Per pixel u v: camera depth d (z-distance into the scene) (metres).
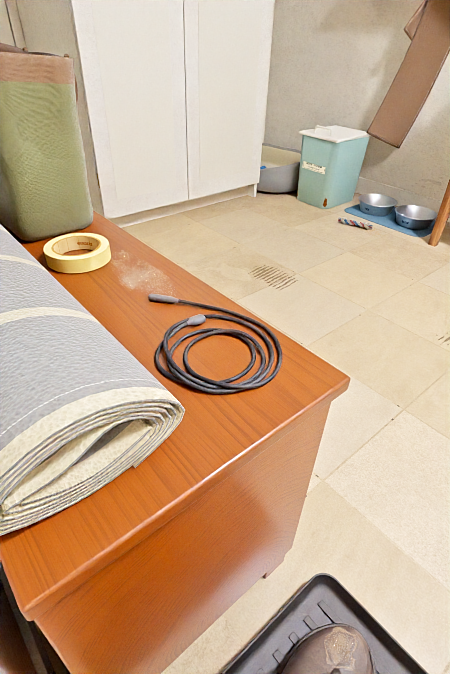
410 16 1.906
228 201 2.260
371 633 0.656
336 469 0.905
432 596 0.706
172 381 0.454
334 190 2.160
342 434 0.983
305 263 1.692
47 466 0.310
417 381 1.140
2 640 0.433
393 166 2.230
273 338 0.516
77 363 0.342
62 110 0.664
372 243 1.871
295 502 0.596
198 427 0.403
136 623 0.431
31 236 0.711
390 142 2.106
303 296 1.483
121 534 0.317
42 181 0.679
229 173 2.103
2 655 0.401
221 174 2.072
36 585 0.287
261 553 0.609
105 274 0.641
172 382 0.453
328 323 1.352
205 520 0.419
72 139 0.694
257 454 0.399
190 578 0.470
